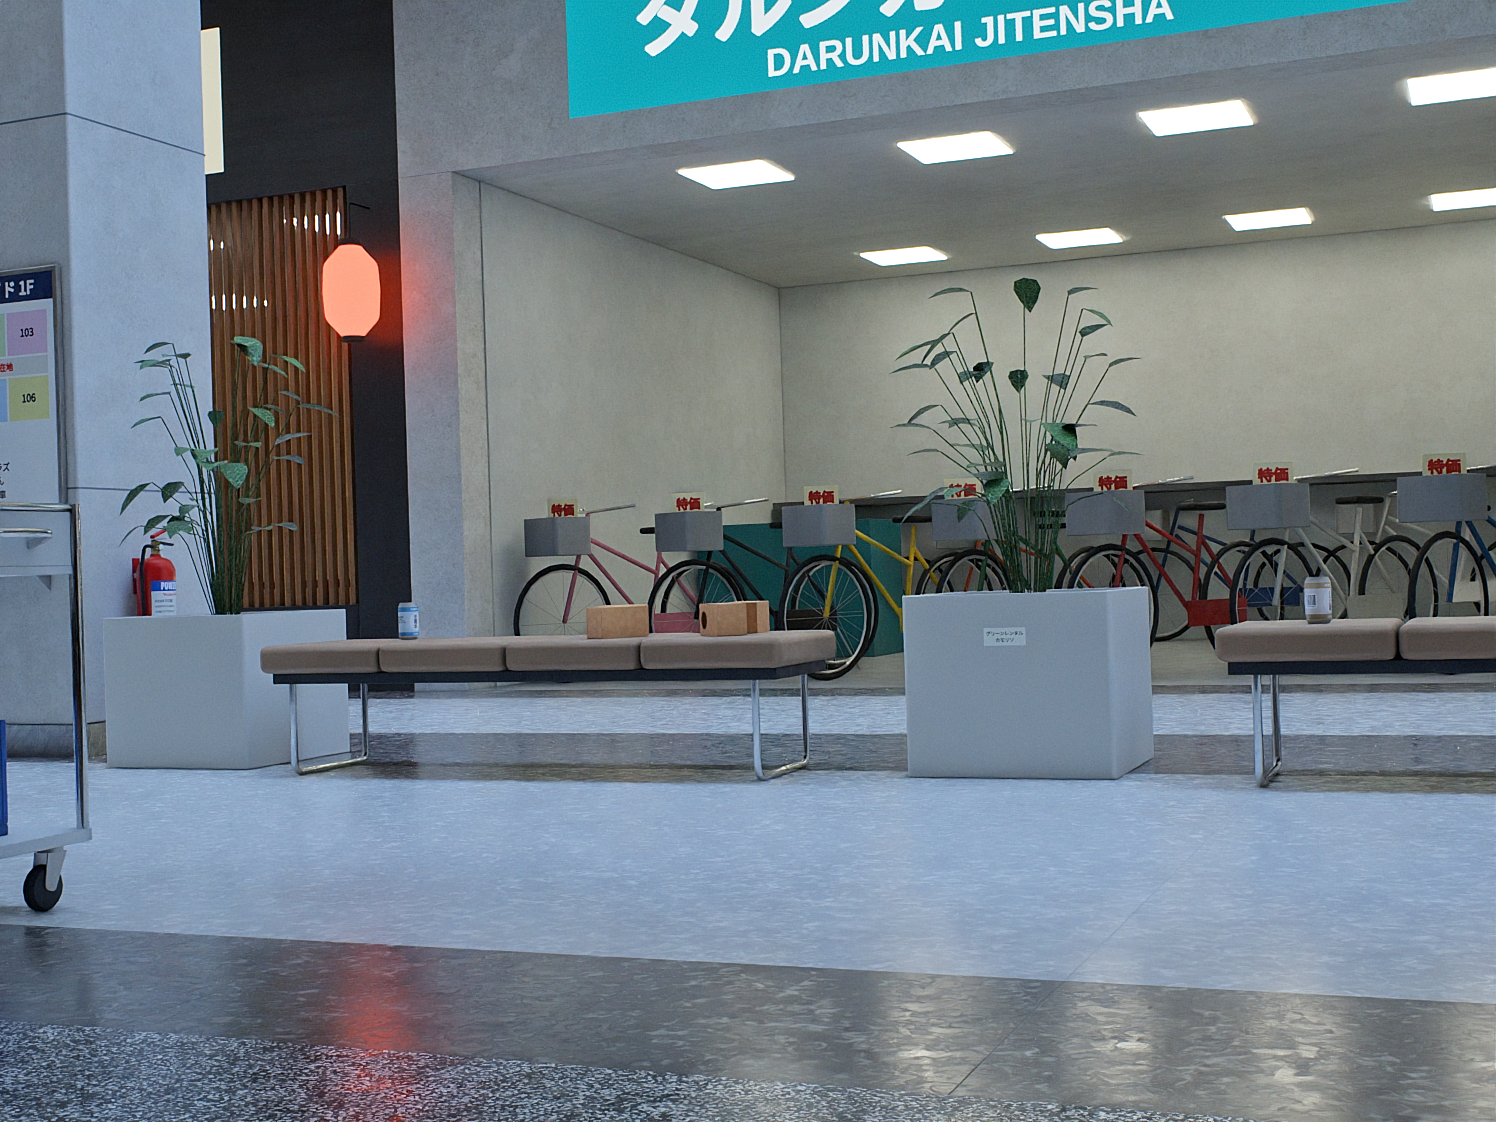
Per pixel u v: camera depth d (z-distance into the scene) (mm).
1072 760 5120
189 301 7518
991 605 5205
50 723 6951
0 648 7039
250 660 6212
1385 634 4617
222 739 6218
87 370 6960
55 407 6900
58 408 6895
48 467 6914
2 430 6998
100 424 7015
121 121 7181
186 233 7515
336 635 6673
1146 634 5569
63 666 6923
